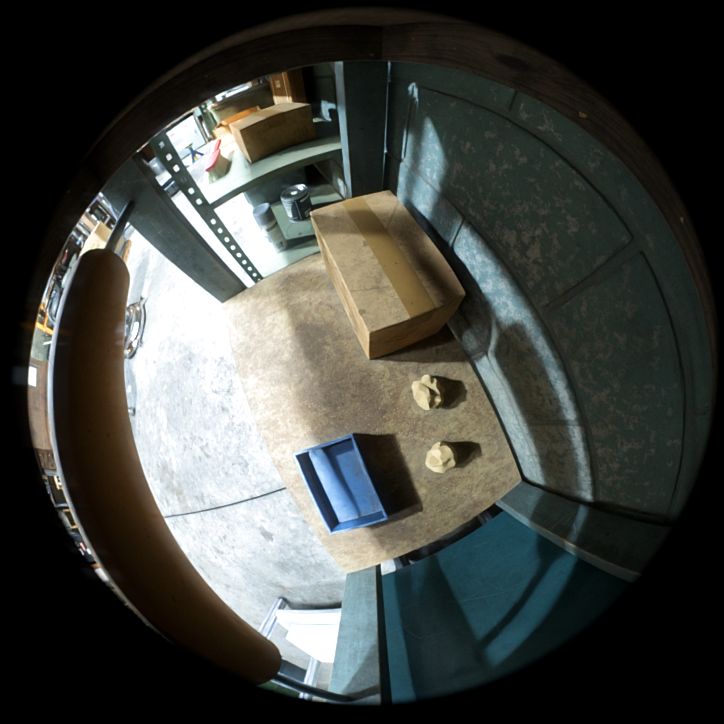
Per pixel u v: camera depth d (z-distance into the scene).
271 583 0.511
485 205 0.247
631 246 0.077
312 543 0.586
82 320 0.057
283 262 0.686
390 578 0.396
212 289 0.476
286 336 0.522
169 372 0.731
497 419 0.475
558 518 0.226
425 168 0.303
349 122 0.243
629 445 0.123
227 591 0.452
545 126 0.075
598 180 0.071
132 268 0.918
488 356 0.454
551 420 0.308
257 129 0.271
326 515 0.400
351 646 0.114
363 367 0.505
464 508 0.422
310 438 0.466
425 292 0.330
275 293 0.551
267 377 0.498
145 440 0.643
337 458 0.453
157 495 0.573
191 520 0.565
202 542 0.537
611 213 0.080
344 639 0.135
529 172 0.145
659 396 0.075
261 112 0.283
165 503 0.569
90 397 0.057
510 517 0.420
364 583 0.318
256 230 0.732
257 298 0.549
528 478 0.433
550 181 0.128
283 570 0.540
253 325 0.530
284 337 0.522
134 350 0.739
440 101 0.153
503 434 0.465
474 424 0.473
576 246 0.149
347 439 0.463
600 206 0.089
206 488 0.618
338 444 0.460
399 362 0.508
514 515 0.349
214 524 0.576
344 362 0.508
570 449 0.260
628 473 0.115
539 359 0.295
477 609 0.173
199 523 0.567
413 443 0.465
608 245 0.105
